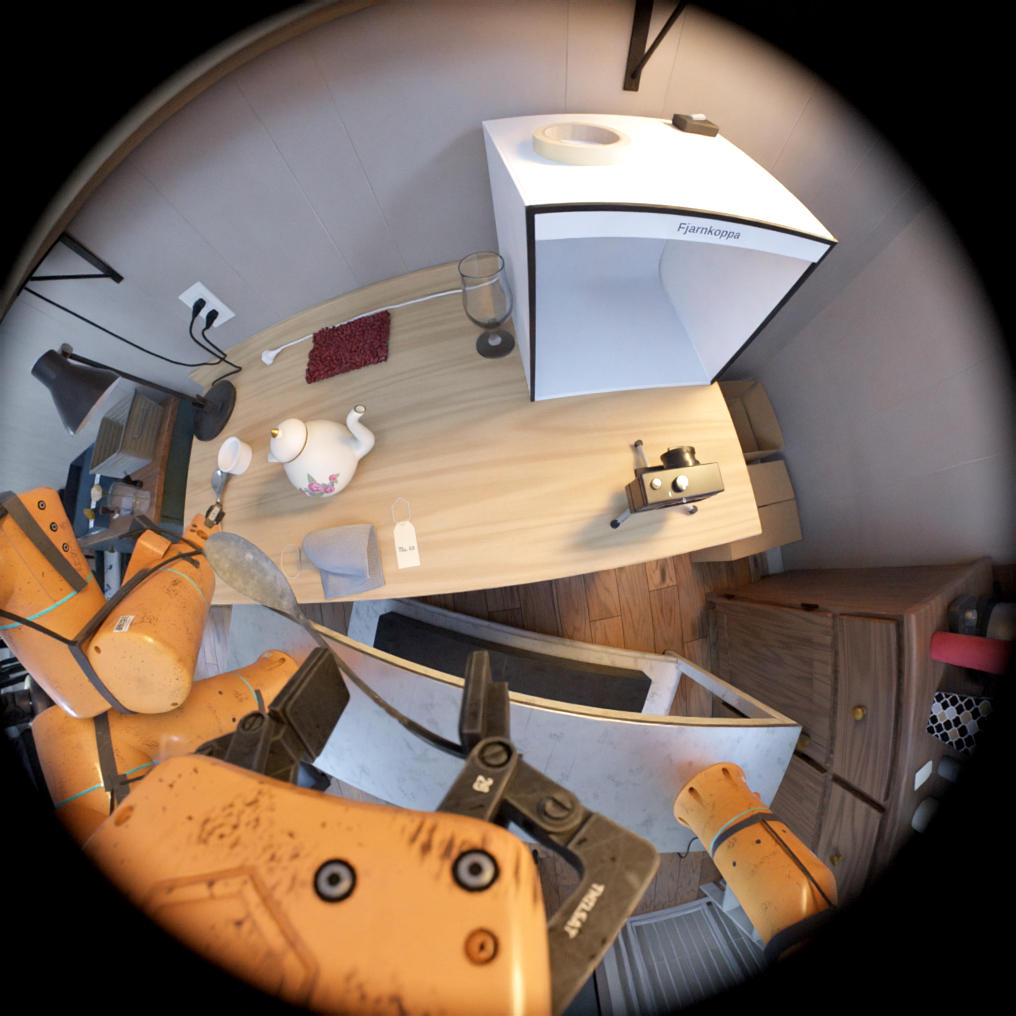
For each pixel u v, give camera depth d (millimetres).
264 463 525
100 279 230
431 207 372
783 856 158
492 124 221
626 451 452
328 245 395
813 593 560
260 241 336
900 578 375
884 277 324
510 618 1150
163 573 213
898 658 250
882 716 251
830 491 697
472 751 73
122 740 152
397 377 520
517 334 483
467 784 58
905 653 230
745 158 178
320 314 532
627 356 476
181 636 180
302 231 350
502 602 1164
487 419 485
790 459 874
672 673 904
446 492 470
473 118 233
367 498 483
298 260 403
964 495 259
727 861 206
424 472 480
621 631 1093
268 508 504
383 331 528
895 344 363
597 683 843
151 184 163
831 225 300
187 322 420
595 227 186
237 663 506
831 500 696
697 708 984
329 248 401
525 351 417
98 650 116
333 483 430
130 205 168
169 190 185
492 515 456
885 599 335
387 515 474
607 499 442
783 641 576
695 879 753
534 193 174
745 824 233
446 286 540
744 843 208
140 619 150
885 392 431
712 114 191
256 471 524
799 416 786
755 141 208
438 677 486
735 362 891
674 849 340
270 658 474
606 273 500
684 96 177
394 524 470
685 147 185
